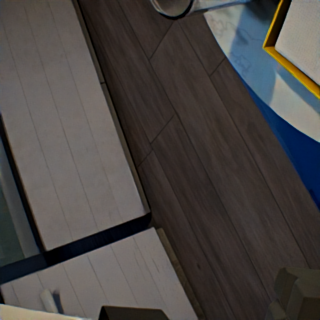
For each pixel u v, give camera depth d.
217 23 0.672
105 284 2.248
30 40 2.381
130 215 2.439
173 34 2.018
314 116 0.576
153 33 2.135
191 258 2.385
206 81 1.927
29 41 2.378
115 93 2.571
